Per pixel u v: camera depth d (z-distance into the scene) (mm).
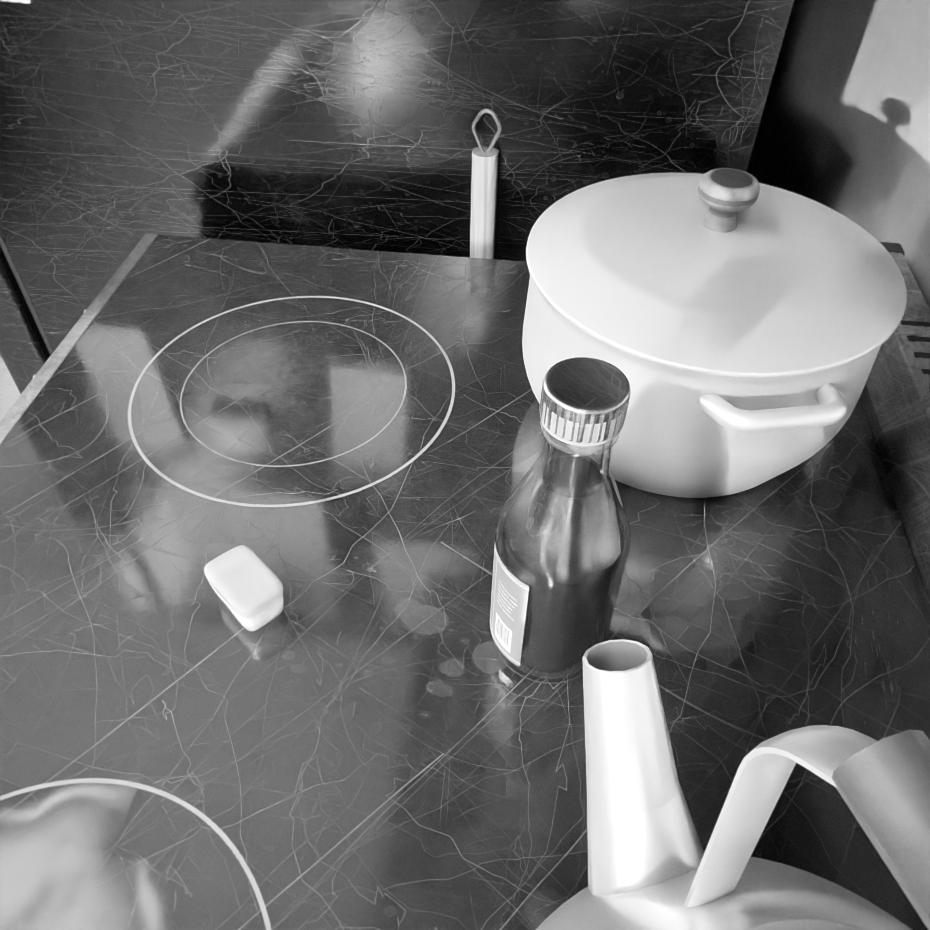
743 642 418
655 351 395
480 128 672
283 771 369
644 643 417
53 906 329
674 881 249
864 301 415
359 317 616
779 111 1061
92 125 714
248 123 694
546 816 355
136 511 478
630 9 595
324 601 434
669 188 482
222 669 405
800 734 160
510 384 562
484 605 433
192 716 387
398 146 692
